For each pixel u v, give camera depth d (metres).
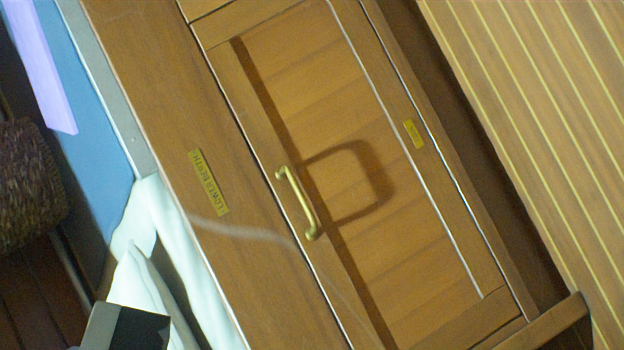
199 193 1.999
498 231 2.136
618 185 1.886
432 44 2.202
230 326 1.989
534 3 1.901
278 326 1.968
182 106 2.032
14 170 2.367
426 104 2.126
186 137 2.019
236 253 1.986
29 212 2.382
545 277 2.132
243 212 2.006
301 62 2.105
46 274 2.667
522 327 2.055
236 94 2.058
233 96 2.056
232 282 1.972
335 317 1.997
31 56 2.264
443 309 2.042
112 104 2.011
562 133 1.963
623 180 1.870
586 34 1.819
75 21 2.035
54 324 2.643
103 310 0.253
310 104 2.088
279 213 2.018
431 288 2.047
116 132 2.007
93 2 2.047
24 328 2.626
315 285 1.999
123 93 2.020
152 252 2.110
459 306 2.049
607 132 1.862
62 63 2.139
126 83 2.022
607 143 1.871
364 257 2.037
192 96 2.040
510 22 1.974
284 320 1.973
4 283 2.642
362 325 1.998
